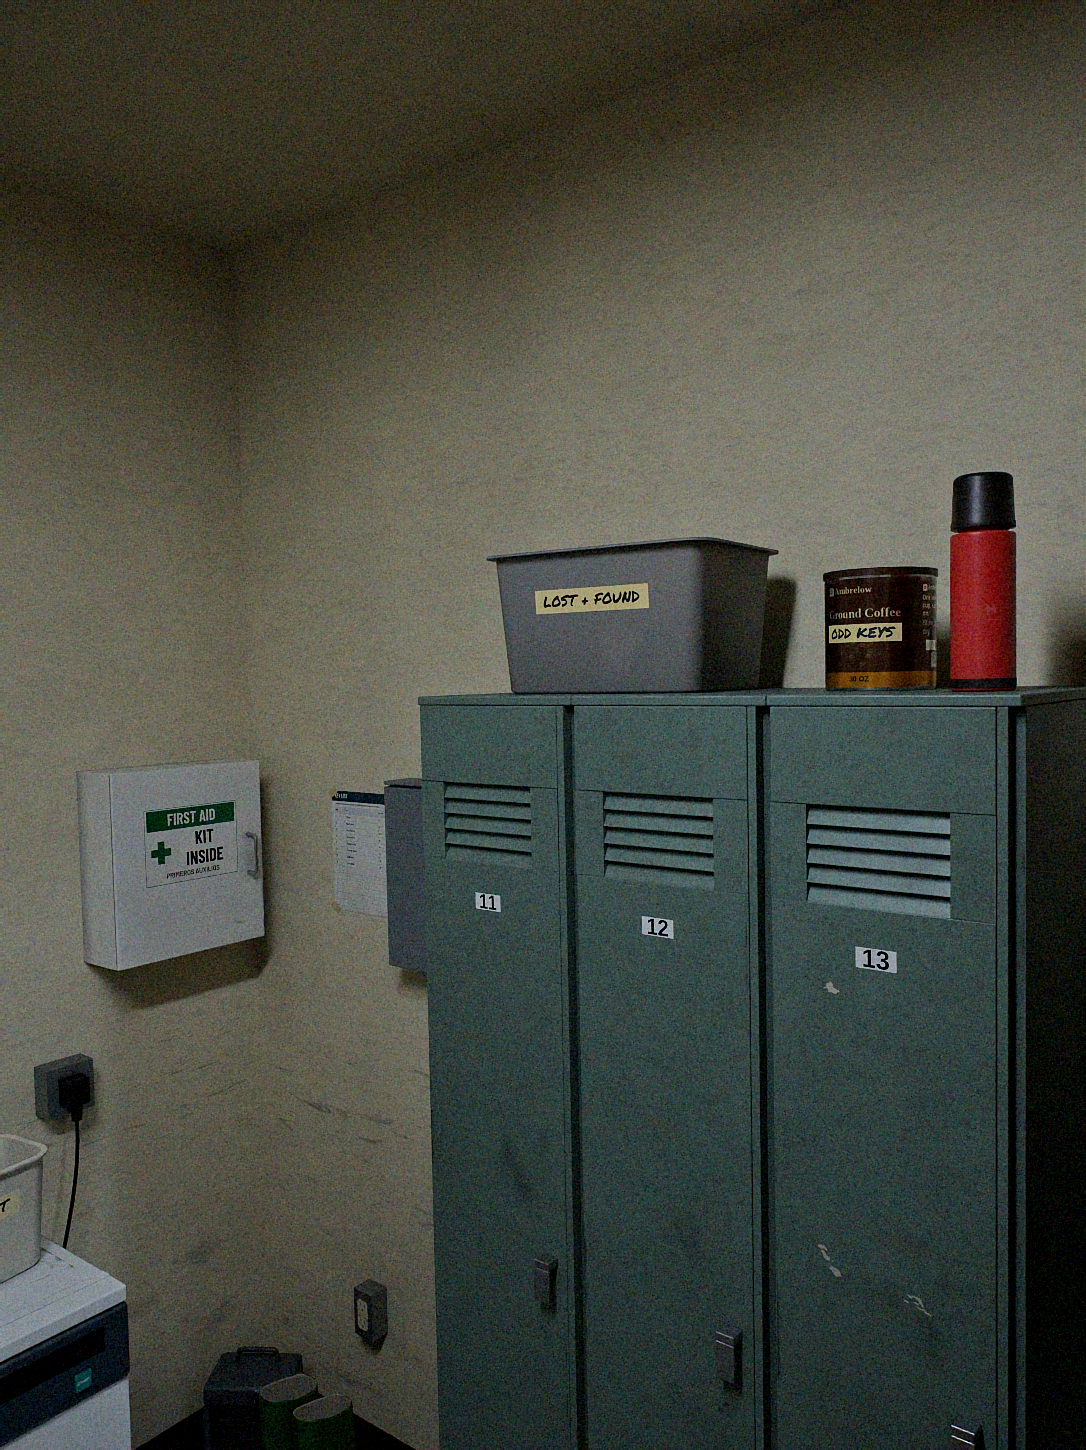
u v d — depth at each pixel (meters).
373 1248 2.589
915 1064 1.295
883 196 1.724
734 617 1.684
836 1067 1.356
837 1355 1.375
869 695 1.307
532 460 2.178
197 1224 2.677
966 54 1.638
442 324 2.306
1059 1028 1.349
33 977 2.351
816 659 1.833
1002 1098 1.235
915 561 1.723
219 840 2.545
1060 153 1.566
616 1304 1.583
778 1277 1.420
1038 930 1.267
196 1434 2.679
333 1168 2.663
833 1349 1.378
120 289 2.484
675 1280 1.519
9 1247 1.627
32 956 2.348
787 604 1.859
